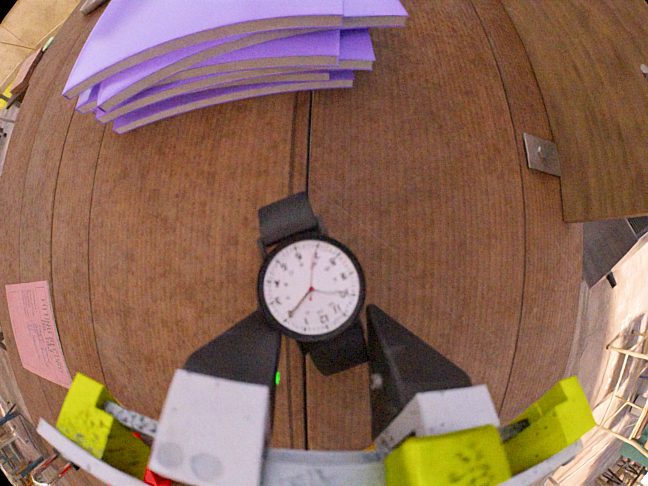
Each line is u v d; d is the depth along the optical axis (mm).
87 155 142
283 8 85
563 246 156
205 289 146
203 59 100
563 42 104
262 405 51
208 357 70
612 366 971
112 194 143
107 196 143
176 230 145
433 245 151
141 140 144
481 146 153
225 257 146
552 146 152
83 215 142
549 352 155
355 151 150
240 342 80
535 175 155
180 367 144
